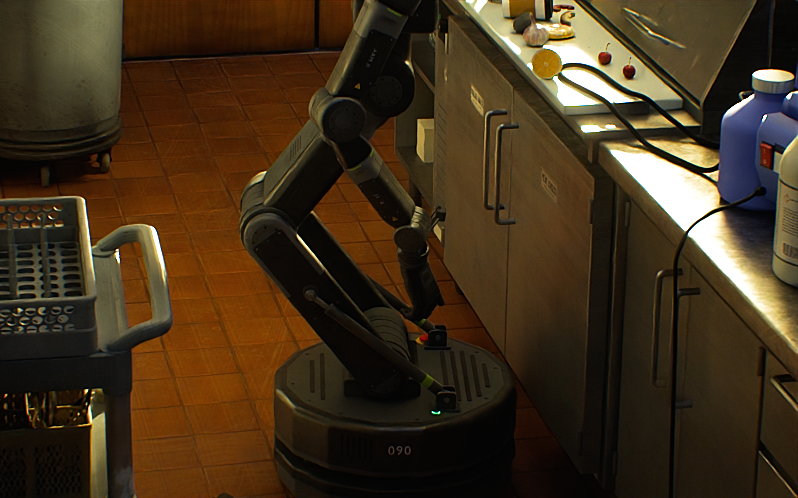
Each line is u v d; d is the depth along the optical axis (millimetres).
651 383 4249
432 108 6632
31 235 4208
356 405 4838
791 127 3888
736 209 4057
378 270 6234
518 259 5047
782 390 3605
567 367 4722
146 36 8012
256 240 4699
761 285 3725
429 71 6269
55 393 3923
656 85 4605
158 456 5167
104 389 3826
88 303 3756
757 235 3938
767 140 3931
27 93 6643
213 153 7124
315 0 8112
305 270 4728
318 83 7820
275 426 4949
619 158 4306
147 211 6635
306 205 4720
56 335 3765
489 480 4887
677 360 4236
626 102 4488
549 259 4801
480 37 5360
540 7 5010
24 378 3783
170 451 5191
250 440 5248
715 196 4118
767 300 3666
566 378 4735
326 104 4443
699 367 4119
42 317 3752
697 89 4487
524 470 5126
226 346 5747
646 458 4458
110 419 3844
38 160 6721
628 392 4543
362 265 6267
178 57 8080
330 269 5006
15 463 3881
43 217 4145
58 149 6718
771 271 3783
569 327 4687
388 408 4826
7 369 3772
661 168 4256
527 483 5067
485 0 5195
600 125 4432
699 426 4140
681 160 4272
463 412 4813
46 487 3910
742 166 4015
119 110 7513
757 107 4009
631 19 4770
